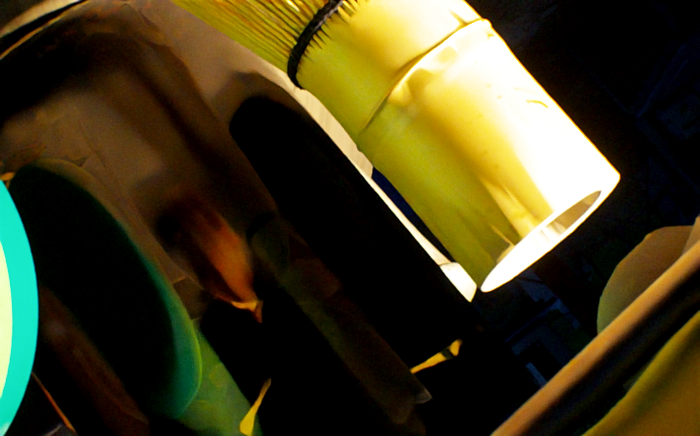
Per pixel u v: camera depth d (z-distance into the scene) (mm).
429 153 222
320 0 227
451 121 220
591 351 53
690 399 50
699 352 53
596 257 8753
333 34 227
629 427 51
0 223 221
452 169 220
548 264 3360
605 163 224
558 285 3371
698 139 3648
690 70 3545
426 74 222
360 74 226
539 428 51
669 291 54
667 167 6571
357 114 229
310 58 231
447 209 222
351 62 227
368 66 225
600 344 53
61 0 287
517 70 228
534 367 3029
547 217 214
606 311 100
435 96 221
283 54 236
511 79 225
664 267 97
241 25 237
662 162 6584
